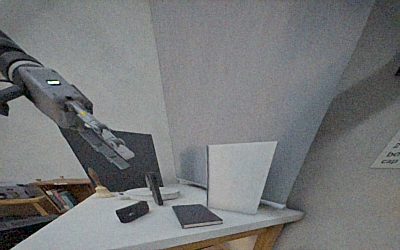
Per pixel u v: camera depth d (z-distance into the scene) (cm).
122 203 53.2
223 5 35.1
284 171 34.4
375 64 26.0
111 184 73.2
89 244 24.9
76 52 95.1
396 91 24.9
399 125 25.7
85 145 59.9
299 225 49.7
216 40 40.5
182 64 61.0
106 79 107.3
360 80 28.0
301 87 26.2
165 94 90.8
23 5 79.2
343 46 20.3
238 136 44.5
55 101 20.1
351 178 33.7
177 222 35.7
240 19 32.4
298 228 50.4
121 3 90.8
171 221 36.3
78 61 97.5
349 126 31.4
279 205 38.0
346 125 31.7
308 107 26.2
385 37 24.3
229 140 49.0
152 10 70.4
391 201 29.3
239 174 36.9
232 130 46.1
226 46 38.1
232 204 43.8
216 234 33.3
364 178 31.8
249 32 31.5
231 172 37.6
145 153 71.0
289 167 32.9
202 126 62.2
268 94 32.0
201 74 51.4
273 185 38.5
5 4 77.2
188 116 71.3
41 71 18.9
